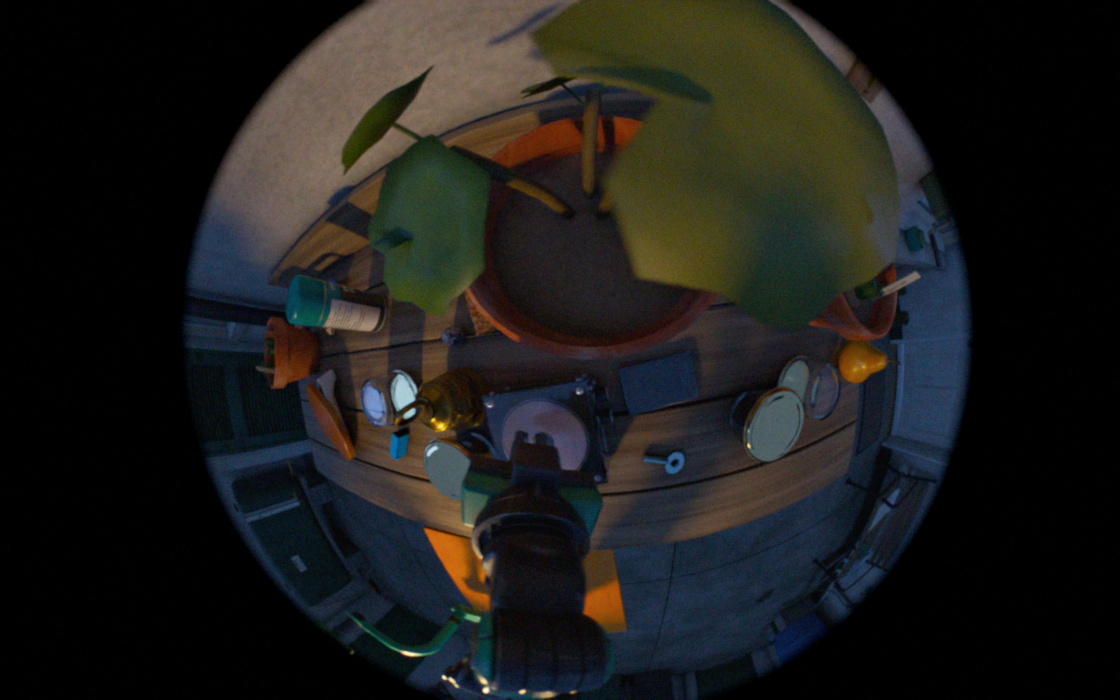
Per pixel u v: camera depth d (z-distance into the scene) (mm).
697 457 271
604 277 172
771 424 200
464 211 82
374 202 258
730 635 734
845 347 218
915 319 521
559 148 178
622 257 169
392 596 1263
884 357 145
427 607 1185
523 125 206
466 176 75
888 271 115
